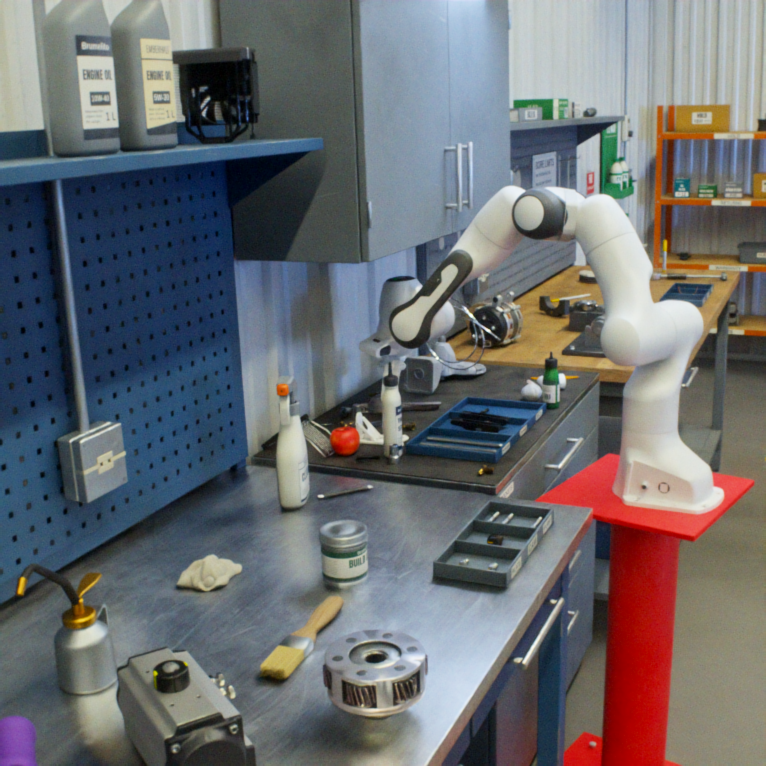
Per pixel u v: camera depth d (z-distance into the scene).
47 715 1.212
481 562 1.596
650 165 6.294
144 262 1.720
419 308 2.187
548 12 4.013
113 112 1.379
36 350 1.497
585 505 1.996
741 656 2.955
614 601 2.097
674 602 2.088
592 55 4.746
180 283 1.820
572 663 2.710
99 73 1.344
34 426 1.577
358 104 1.845
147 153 1.374
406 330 2.200
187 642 1.384
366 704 1.147
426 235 2.168
